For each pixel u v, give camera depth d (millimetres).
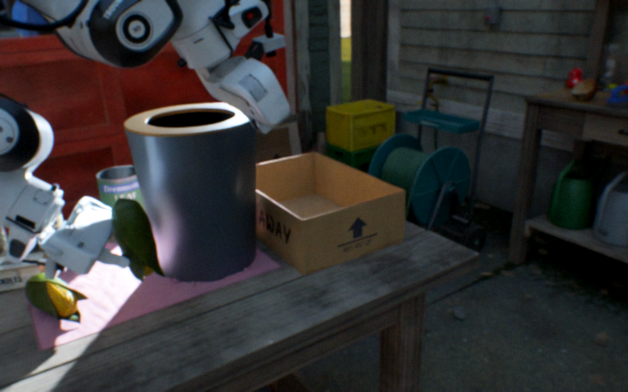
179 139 879
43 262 860
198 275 998
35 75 2879
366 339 2086
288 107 687
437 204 2476
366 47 3752
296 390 1657
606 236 2225
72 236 792
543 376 1846
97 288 1003
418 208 2470
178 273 1006
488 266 2581
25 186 799
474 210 3225
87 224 854
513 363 1916
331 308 907
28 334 874
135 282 1018
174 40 660
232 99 746
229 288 984
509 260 2615
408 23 3563
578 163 2334
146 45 594
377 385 1841
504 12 2936
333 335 984
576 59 2652
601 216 2151
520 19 2859
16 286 1009
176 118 1104
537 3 2753
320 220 994
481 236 2652
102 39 574
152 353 814
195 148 889
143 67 3183
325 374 1902
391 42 3719
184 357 801
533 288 2378
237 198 969
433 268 1020
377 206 1060
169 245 983
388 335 1122
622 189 2273
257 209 1141
